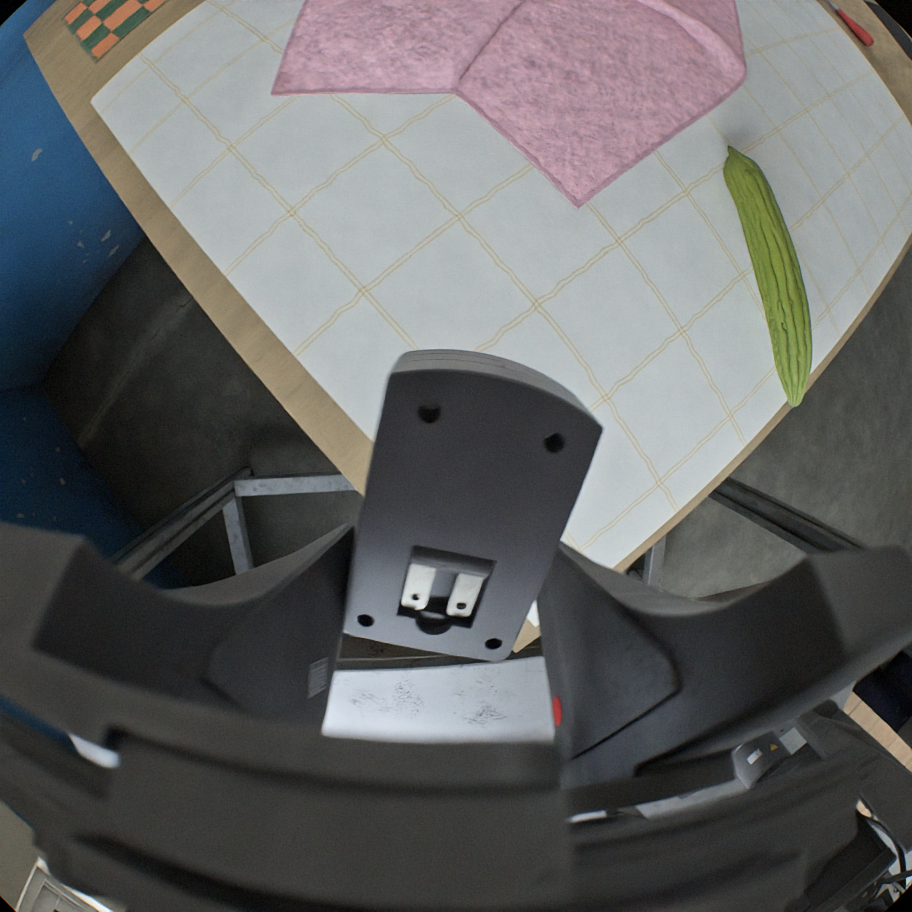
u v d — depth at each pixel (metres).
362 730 0.358
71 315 0.927
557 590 0.114
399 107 0.239
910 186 0.252
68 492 0.924
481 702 0.356
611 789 0.059
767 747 0.354
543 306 0.273
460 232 0.261
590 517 0.305
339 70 0.227
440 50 0.221
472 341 0.276
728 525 1.225
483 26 0.214
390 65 0.227
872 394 1.171
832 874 0.072
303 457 1.110
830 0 0.180
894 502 1.280
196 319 1.019
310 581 0.099
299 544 1.158
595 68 0.233
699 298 0.276
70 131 0.445
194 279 0.256
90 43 0.184
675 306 0.277
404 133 0.244
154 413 1.060
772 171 0.255
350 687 0.346
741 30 0.219
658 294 0.275
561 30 0.224
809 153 0.250
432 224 0.259
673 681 0.053
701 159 0.254
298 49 0.219
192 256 0.253
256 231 0.252
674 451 0.298
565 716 0.101
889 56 0.195
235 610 0.064
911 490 1.280
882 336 1.127
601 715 0.078
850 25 0.184
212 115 0.228
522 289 0.271
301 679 0.092
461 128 0.245
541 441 0.105
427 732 0.361
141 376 1.037
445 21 0.216
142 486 1.099
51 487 0.872
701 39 0.220
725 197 0.260
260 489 0.980
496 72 0.233
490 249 0.264
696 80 0.235
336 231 0.256
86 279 0.872
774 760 0.332
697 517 1.210
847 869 0.067
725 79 0.233
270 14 0.209
